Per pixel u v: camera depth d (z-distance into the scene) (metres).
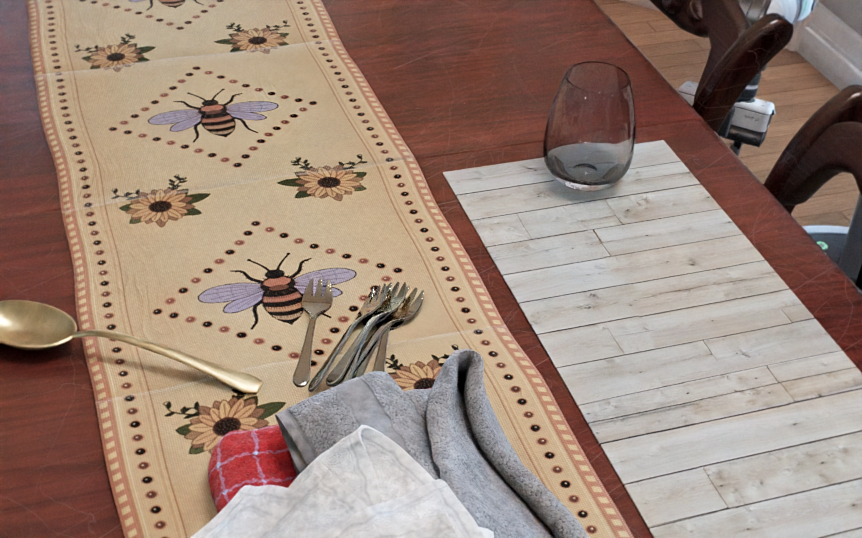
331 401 0.868
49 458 0.923
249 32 1.447
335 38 1.442
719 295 1.099
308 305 1.065
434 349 1.031
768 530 0.892
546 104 1.347
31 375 0.991
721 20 1.403
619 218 1.184
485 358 1.023
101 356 1.008
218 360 1.011
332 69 1.385
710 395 0.999
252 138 1.271
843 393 1.006
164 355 0.984
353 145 1.267
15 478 0.907
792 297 1.101
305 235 1.146
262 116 1.305
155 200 1.181
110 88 1.338
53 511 0.884
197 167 1.226
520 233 1.160
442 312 1.067
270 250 1.127
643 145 1.287
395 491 0.801
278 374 1.000
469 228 1.166
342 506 0.792
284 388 0.988
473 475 0.832
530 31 1.477
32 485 0.902
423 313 1.066
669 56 3.040
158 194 1.188
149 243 1.128
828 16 2.954
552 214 1.185
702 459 0.944
